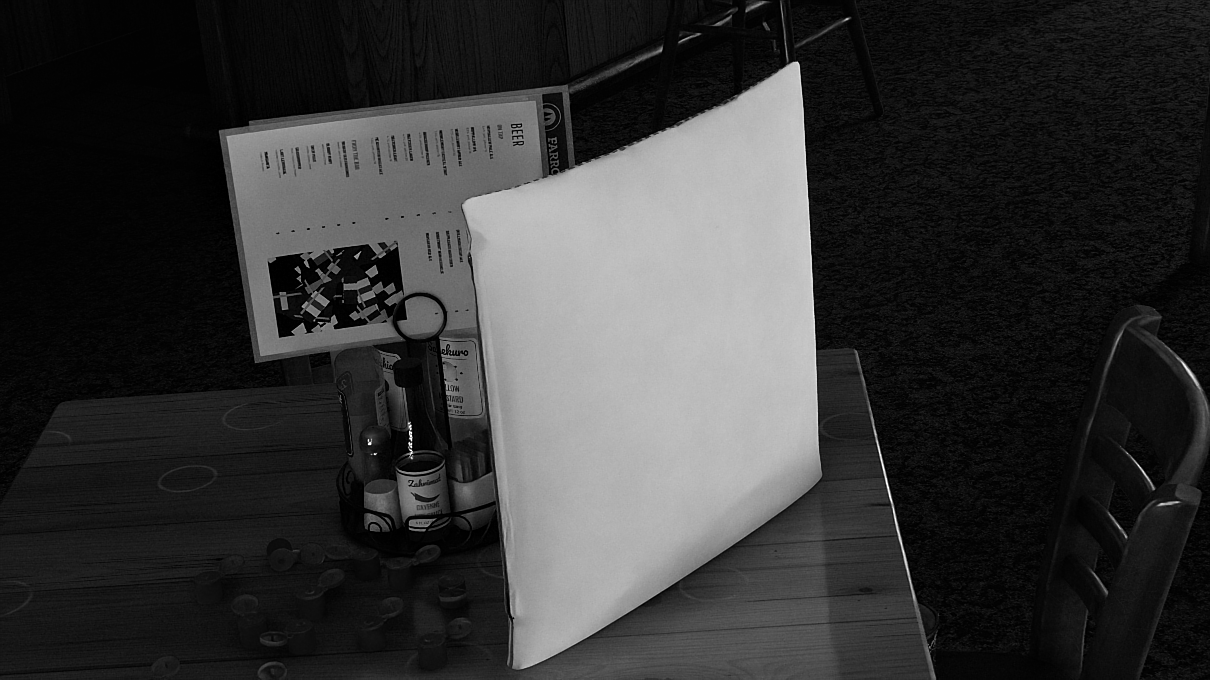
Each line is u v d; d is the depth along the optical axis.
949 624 3.321
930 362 4.213
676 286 1.835
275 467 2.266
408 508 2.052
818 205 5.075
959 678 2.307
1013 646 3.249
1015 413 3.977
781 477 2.034
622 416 1.820
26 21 6.266
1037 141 5.372
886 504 2.084
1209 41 6.041
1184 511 1.851
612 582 1.879
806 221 1.996
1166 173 5.088
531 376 1.768
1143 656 1.923
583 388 1.790
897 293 4.546
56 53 6.374
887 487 2.118
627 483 1.845
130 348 4.601
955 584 3.430
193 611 2.000
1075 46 6.099
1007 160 5.260
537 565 1.831
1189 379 2.087
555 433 1.793
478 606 1.967
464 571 2.029
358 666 1.888
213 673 1.896
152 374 4.463
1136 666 1.928
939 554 3.521
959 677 2.309
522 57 5.669
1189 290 4.438
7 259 5.175
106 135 6.053
